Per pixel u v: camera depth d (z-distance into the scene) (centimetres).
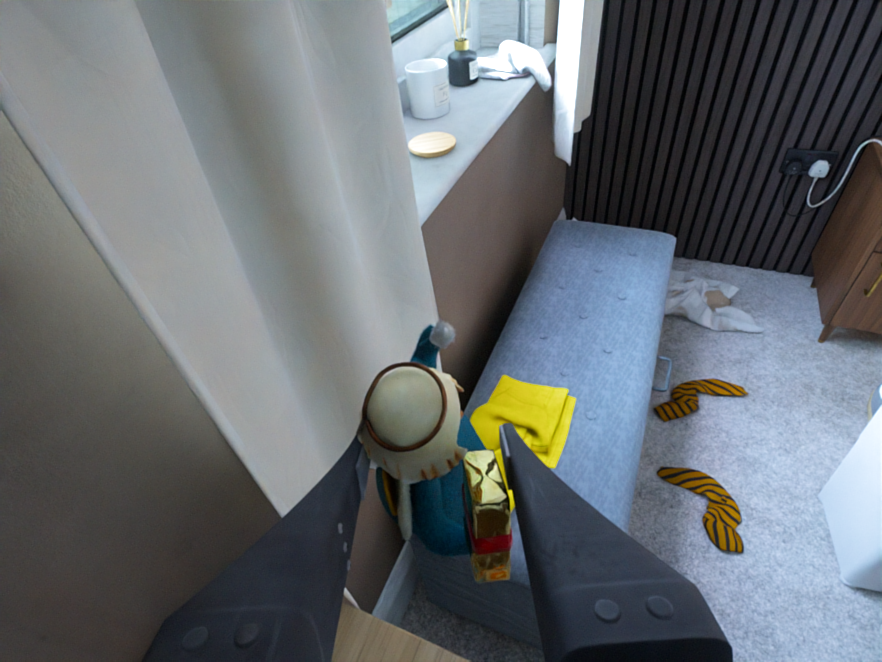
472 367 134.4
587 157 192.7
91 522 40.2
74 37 23.8
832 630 108.4
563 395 103.1
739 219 186.0
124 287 22.3
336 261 43.5
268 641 9.3
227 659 9.0
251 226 41.2
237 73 32.9
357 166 45.5
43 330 33.8
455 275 106.7
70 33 23.7
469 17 127.9
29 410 34.1
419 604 119.7
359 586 94.3
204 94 34.2
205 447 50.0
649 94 169.6
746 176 175.1
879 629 107.7
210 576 54.8
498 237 130.9
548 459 94.6
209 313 35.6
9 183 30.3
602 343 115.9
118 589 44.0
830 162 161.6
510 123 119.7
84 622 41.5
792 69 151.0
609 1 157.3
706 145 173.4
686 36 154.8
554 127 133.4
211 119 35.3
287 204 39.5
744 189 178.2
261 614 9.8
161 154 28.8
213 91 34.2
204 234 32.9
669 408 150.2
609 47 164.9
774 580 116.5
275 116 34.5
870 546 104.7
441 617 117.2
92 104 25.6
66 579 39.2
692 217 192.4
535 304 126.5
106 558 42.2
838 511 118.6
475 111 104.1
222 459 52.6
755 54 151.1
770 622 110.5
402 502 16.8
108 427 39.8
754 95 158.2
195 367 35.5
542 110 145.2
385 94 42.8
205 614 9.9
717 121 167.1
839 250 157.3
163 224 30.6
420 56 111.7
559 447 96.4
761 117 161.5
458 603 106.3
